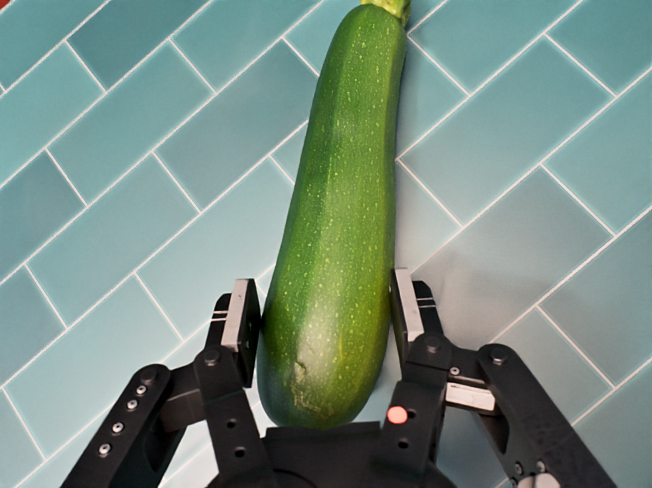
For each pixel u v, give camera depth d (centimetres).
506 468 14.2
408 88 24.5
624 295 21.3
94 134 27.2
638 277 21.3
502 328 22.0
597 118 22.7
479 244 22.7
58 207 26.9
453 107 24.0
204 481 23.2
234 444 12.5
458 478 21.3
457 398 15.4
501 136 23.3
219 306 18.5
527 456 12.8
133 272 25.5
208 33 27.0
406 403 13.1
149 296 25.1
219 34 26.9
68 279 26.1
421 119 24.1
